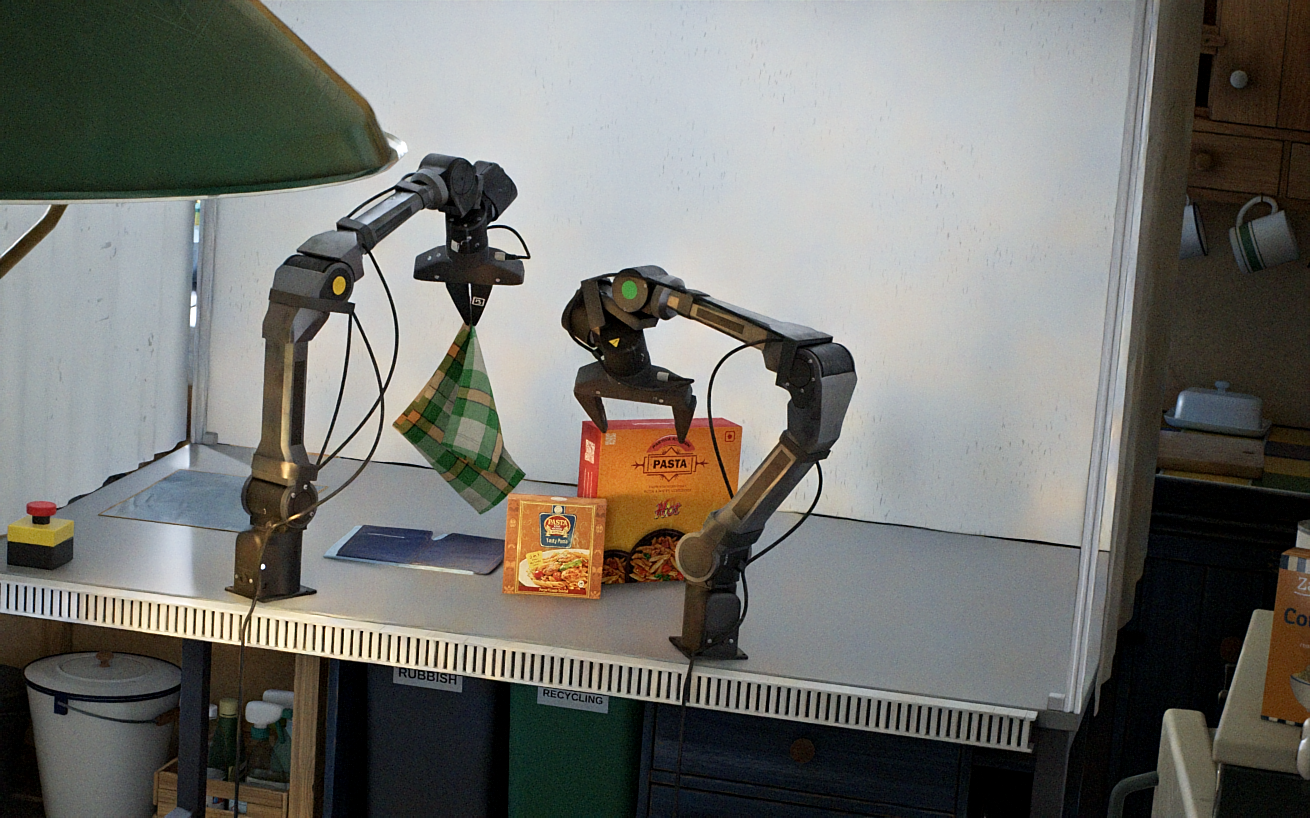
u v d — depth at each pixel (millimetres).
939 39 4650
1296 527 4833
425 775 5417
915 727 3930
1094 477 3828
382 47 4870
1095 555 3850
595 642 4078
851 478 4849
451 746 5389
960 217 4708
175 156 864
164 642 6065
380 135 963
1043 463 4774
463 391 4515
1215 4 5235
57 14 874
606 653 4041
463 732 5376
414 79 4871
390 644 4083
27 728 6191
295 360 4116
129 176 855
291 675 6009
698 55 4747
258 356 5038
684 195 4804
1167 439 5064
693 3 4731
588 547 4270
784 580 4459
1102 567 4666
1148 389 4262
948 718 3919
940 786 5104
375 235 4183
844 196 4746
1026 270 4701
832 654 4097
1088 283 4689
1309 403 5367
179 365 5019
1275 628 2975
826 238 4765
